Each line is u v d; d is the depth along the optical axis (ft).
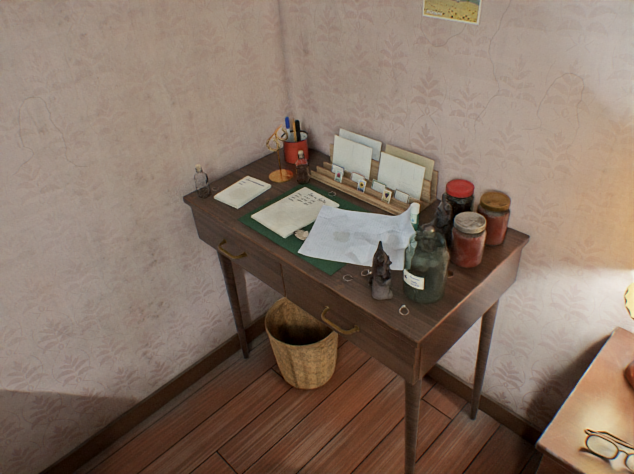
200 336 6.016
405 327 3.364
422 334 3.304
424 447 5.298
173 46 4.372
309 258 4.028
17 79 3.627
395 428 5.501
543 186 3.815
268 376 6.196
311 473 5.165
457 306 3.495
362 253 4.025
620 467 2.959
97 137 4.207
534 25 3.317
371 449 5.326
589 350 4.210
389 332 3.504
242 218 4.565
